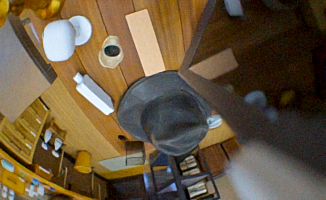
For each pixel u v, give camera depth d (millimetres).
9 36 158
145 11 235
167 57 324
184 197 1166
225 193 1979
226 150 2338
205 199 1204
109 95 360
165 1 231
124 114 390
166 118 353
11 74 223
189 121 349
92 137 1567
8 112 290
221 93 71
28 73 249
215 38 108
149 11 241
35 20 171
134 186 2491
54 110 1162
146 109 382
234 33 76
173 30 280
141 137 504
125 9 228
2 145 454
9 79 228
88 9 206
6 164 408
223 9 104
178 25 274
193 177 1415
